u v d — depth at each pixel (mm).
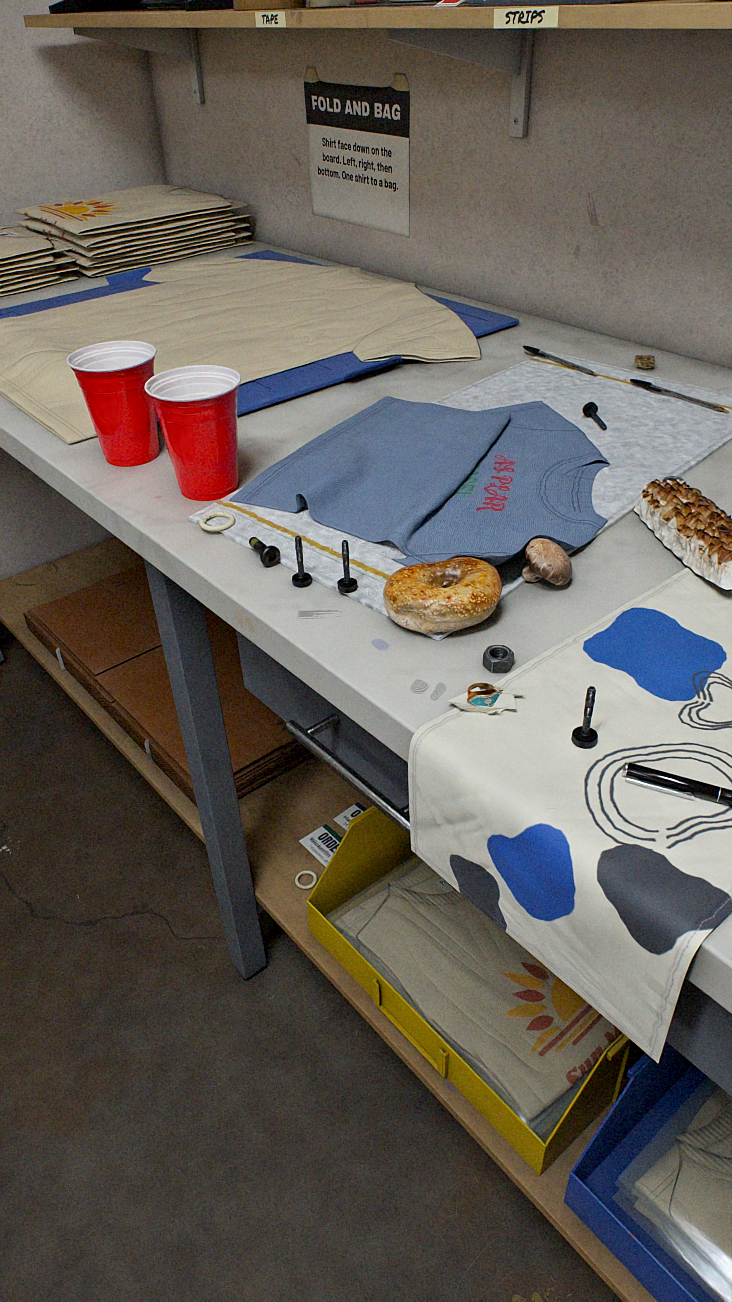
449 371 1208
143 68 1922
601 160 1206
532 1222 1185
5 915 1613
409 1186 1226
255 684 922
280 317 1383
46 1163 1267
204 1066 1373
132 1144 1284
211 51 1746
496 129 1314
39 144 1858
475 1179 1230
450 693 662
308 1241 1176
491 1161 1248
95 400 949
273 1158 1262
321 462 975
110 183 1984
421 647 709
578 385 1139
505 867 593
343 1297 1125
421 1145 1268
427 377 1192
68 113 1868
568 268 1317
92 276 1669
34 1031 1430
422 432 1033
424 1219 1192
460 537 834
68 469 1001
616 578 780
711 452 970
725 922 495
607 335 1312
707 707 638
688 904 501
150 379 889
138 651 1807
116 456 992
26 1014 1454
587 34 1149
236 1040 1405
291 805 1532
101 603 1960
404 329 1311
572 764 596
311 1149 1269
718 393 1101
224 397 860
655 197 1168
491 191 1367
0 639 2311
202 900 1624
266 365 1212
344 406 1121
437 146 1412
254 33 1630
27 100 1809
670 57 1081
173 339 1315
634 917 510
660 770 576
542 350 1262
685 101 1088
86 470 997
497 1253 1158
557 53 1191
